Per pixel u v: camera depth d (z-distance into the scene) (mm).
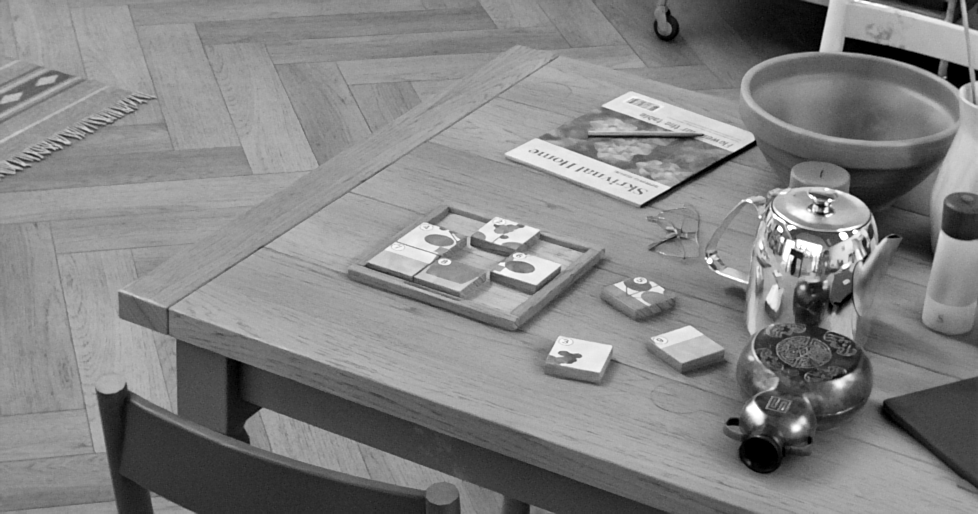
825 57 2829
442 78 4951
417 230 2574
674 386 2324
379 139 2838
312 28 5181
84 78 4863
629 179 2753
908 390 2338
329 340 2376
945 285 2426
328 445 3587
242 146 4585
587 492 2303
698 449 2216
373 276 2483
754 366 2253
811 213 2375
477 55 5080
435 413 2282
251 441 3587
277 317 2415
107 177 4427
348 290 2477
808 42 5253
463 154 2810
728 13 5396
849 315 2375
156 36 5096
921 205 2741
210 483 1906
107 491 3438
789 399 2209
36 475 3468
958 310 2434
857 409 2248
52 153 4515
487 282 2498
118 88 4818
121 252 4145
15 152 4502
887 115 2820
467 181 2740
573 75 3056
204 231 4237
